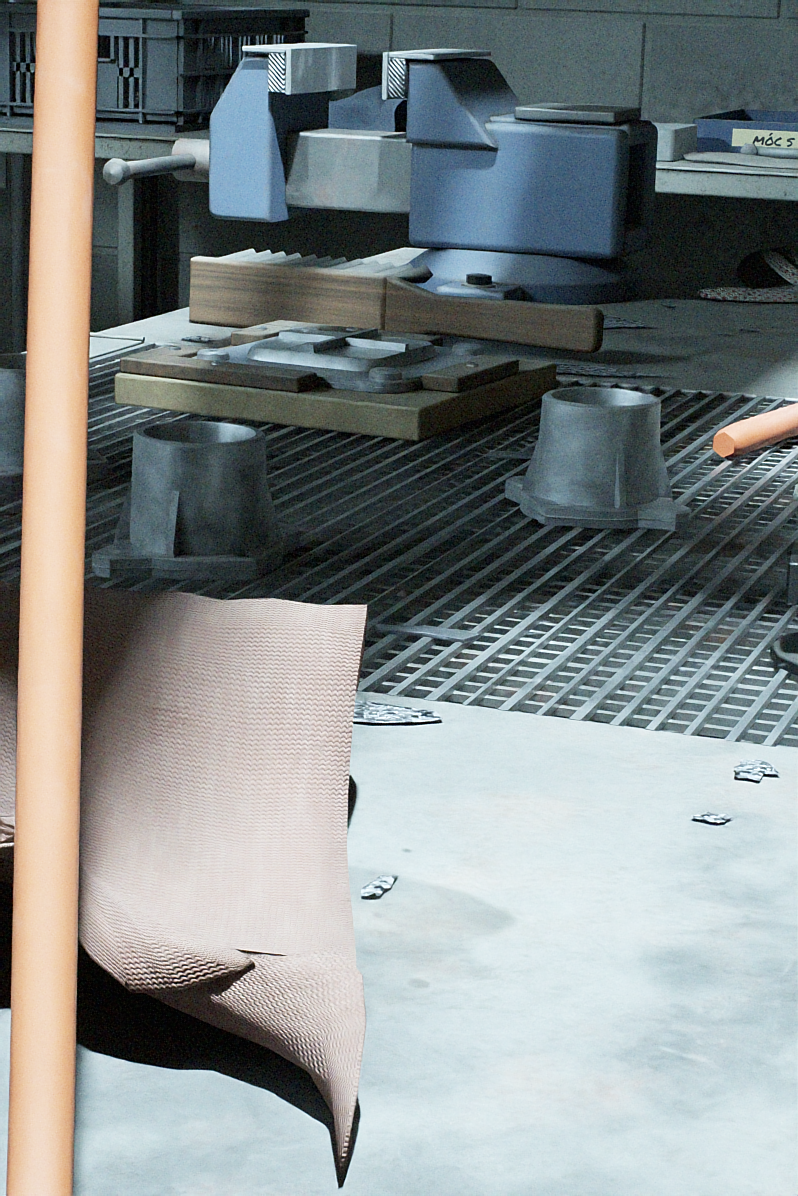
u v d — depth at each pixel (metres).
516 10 3.688
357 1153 0.453
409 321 1.413
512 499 1.017
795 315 1.604
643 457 0.977
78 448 0.387
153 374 1.195
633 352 1.425
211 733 0.602
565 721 0.719
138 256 3.896
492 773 0.670
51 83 0.392
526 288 1.608
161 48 3.233
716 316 1.587
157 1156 0.450
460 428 1.180
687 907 0.578
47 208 0.390
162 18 3.212
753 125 3.153
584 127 1.610
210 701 0.605
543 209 1.620
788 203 3.609
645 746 0.698
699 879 0.596
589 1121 0.469
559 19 3.664
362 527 0.966
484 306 1.388
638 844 0.619
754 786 0.666
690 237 3.670
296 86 1.659
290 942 0.542
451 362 1.229
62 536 0.383
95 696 0.599
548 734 0.706
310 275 1.438
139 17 3.223
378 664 0.785
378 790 0.653
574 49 3.665
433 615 0.840
